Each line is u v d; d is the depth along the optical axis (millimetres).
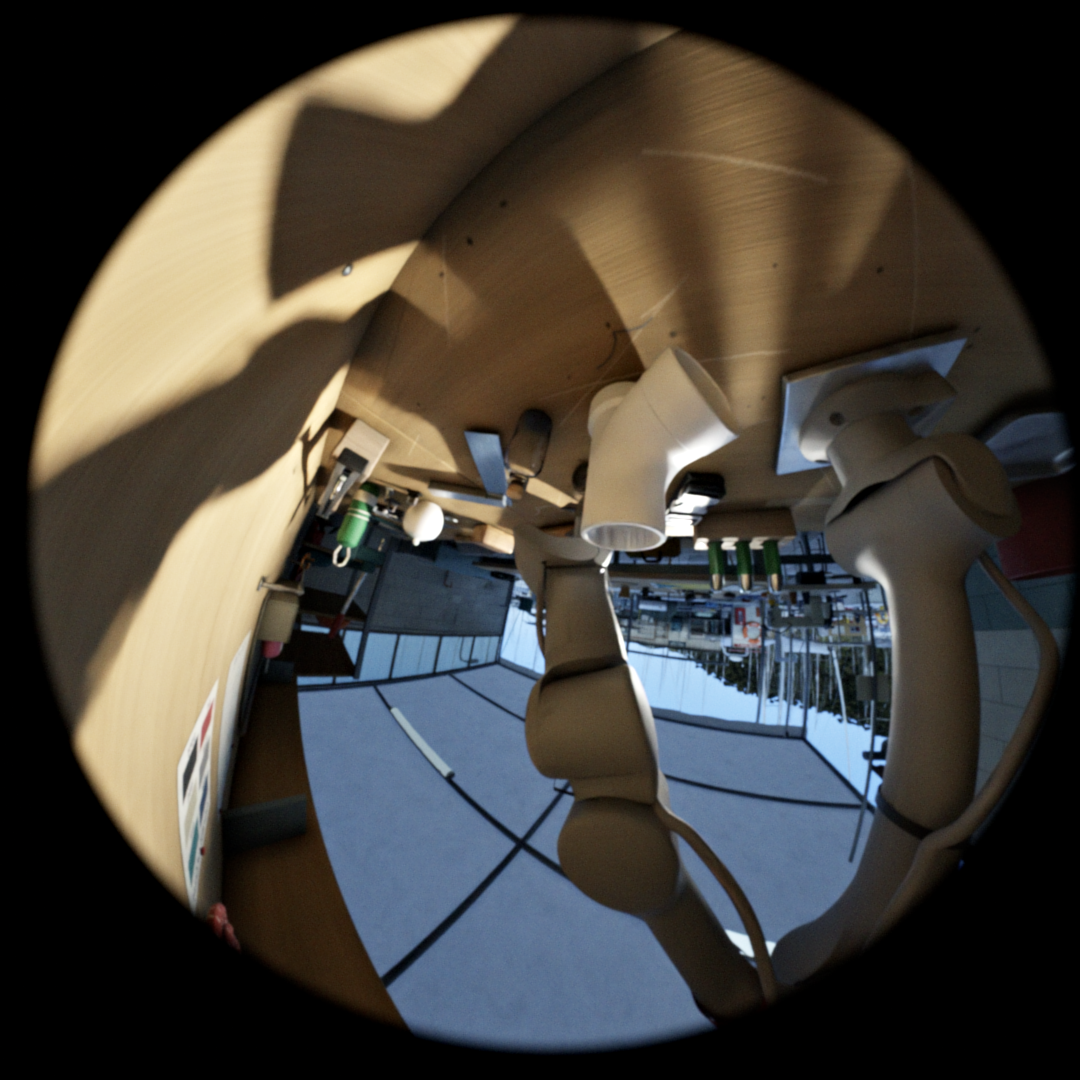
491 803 1078
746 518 291
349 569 2259
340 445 213
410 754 1364
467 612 3959
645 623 7176
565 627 148
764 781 1092
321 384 119
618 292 95
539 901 425
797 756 1259
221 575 85
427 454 307
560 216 60
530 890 482
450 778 1196
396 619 2761
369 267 57
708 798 1081
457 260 82
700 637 6050
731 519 305
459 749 1618
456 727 1956
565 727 91
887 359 51
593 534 164
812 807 650
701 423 90
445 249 75
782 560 1230
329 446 302
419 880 415
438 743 1626
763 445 174
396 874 404
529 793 1236
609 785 76
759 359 104
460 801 1034
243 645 199
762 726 1884
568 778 83
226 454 51
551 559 210
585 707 95
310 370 87
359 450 236
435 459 318
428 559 2728
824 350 77
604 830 58
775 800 843
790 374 101
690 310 93
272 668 481
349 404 206
